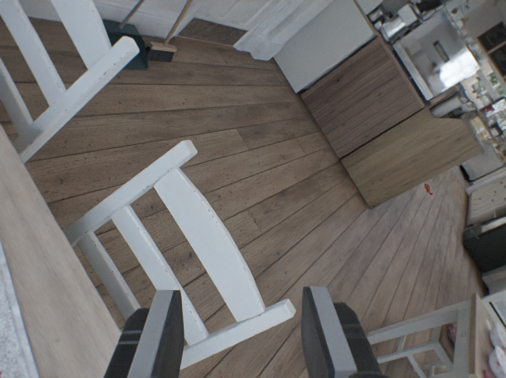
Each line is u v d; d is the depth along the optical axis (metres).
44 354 0.527
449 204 7.177
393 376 2.754
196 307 1.755
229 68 3.129
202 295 1.813
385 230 4.028
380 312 3.072
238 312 0.747
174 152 0.720
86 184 1.633
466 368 1.813
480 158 10.183
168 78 2.435
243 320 0.748
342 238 3.193
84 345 0.570
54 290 0.576
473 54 3.334
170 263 1.763
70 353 0.552
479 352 1.901
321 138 3.912
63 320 0.565
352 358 0.094
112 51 0.740
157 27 2.460
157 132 2.119
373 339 2.701
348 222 3.432
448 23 3.352
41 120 0.827
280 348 2.038
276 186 2.796
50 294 0.569
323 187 3.391
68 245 0.624
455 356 1.959
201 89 2.664
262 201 2.571
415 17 3.523
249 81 3.291
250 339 1.907
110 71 0.755
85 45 0.770
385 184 3.863
